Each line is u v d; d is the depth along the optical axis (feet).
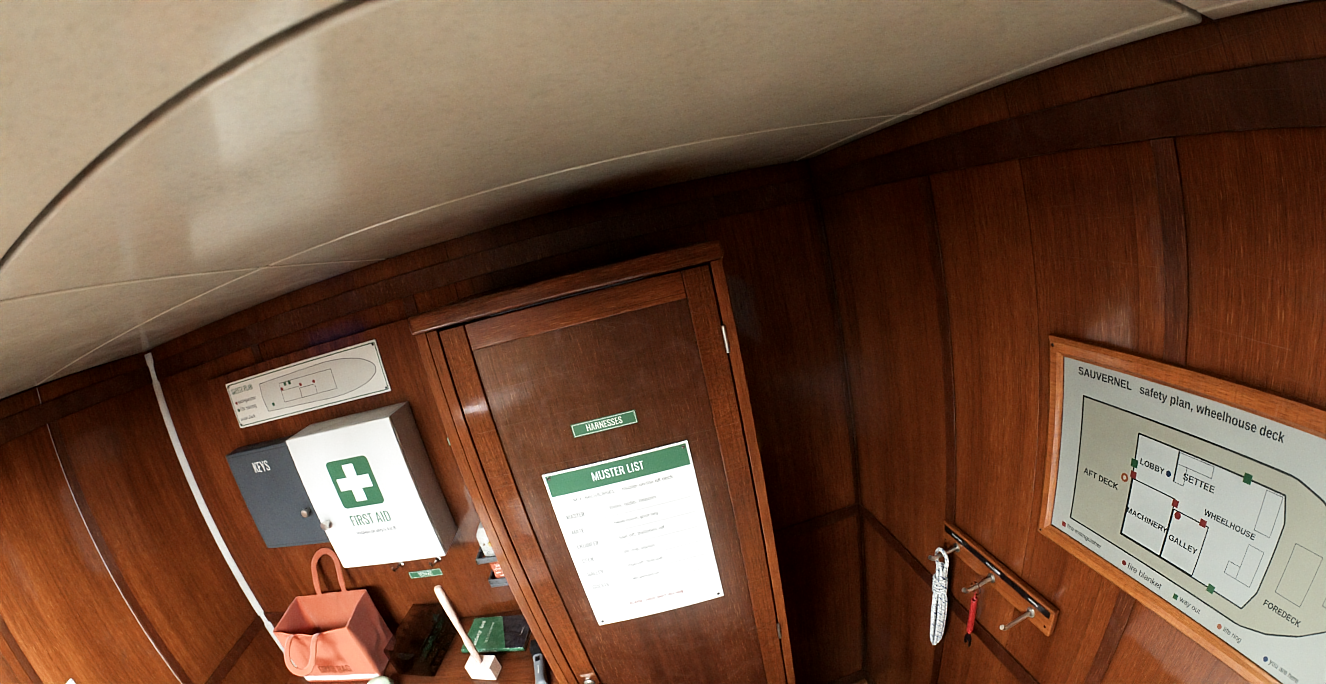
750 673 3.352
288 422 3.950
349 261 3.223
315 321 3.886
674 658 3.231
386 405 4.058
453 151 1.410
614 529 2.977
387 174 1.407
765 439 4.593
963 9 0.916
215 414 3.866
